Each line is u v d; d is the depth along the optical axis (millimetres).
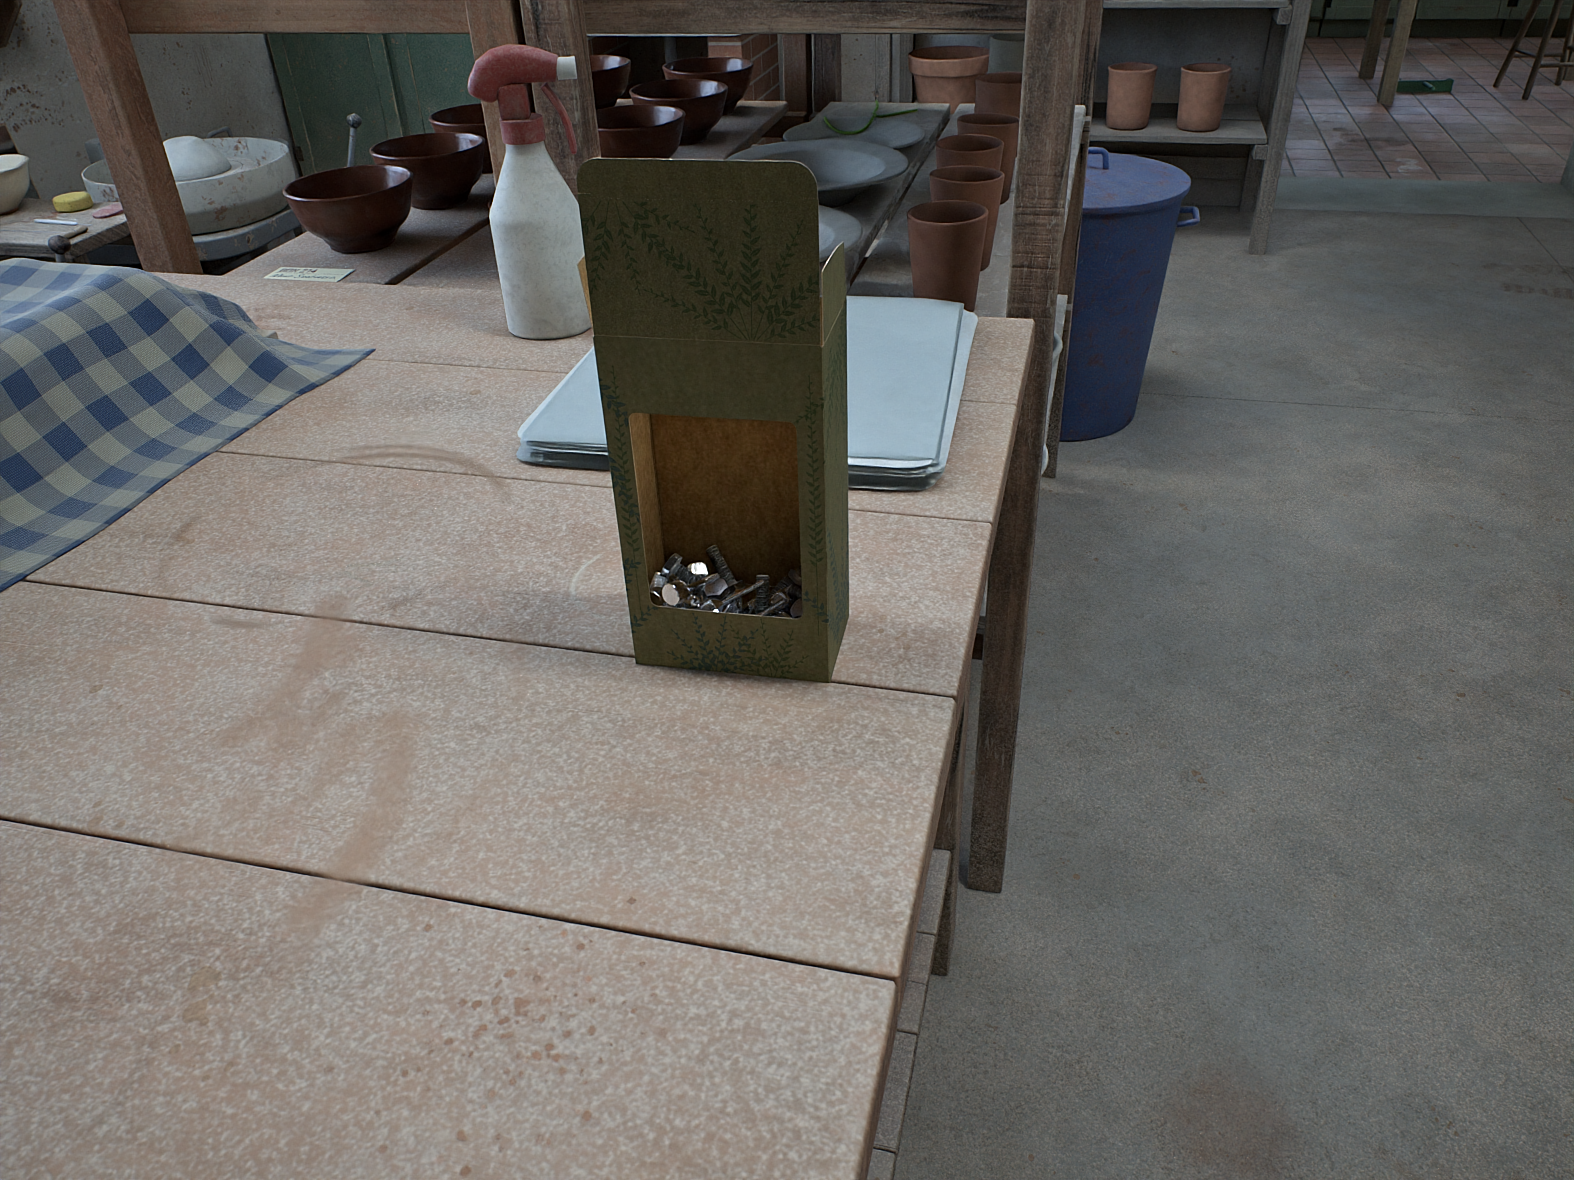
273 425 936
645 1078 442
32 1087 448
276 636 692
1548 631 1972
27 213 2554
